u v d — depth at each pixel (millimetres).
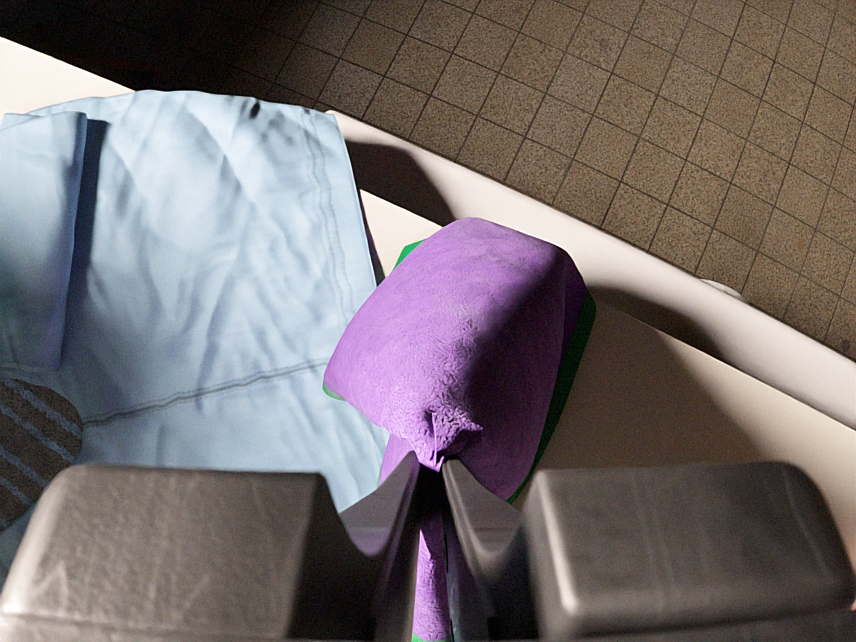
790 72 1214
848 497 298
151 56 1294
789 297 1182
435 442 138
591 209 1217
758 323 361
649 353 310
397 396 163
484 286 230
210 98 335
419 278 246
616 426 308
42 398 321
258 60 1278
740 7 1230
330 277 314
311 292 314
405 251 316
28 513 315
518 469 192
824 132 1201
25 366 303
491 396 171
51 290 307
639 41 1236
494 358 191
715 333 362
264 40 1281
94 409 316
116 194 324
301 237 318
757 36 1223
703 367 307
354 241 318
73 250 323
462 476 121
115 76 1205
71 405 320
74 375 318
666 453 306
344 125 383
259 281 316
